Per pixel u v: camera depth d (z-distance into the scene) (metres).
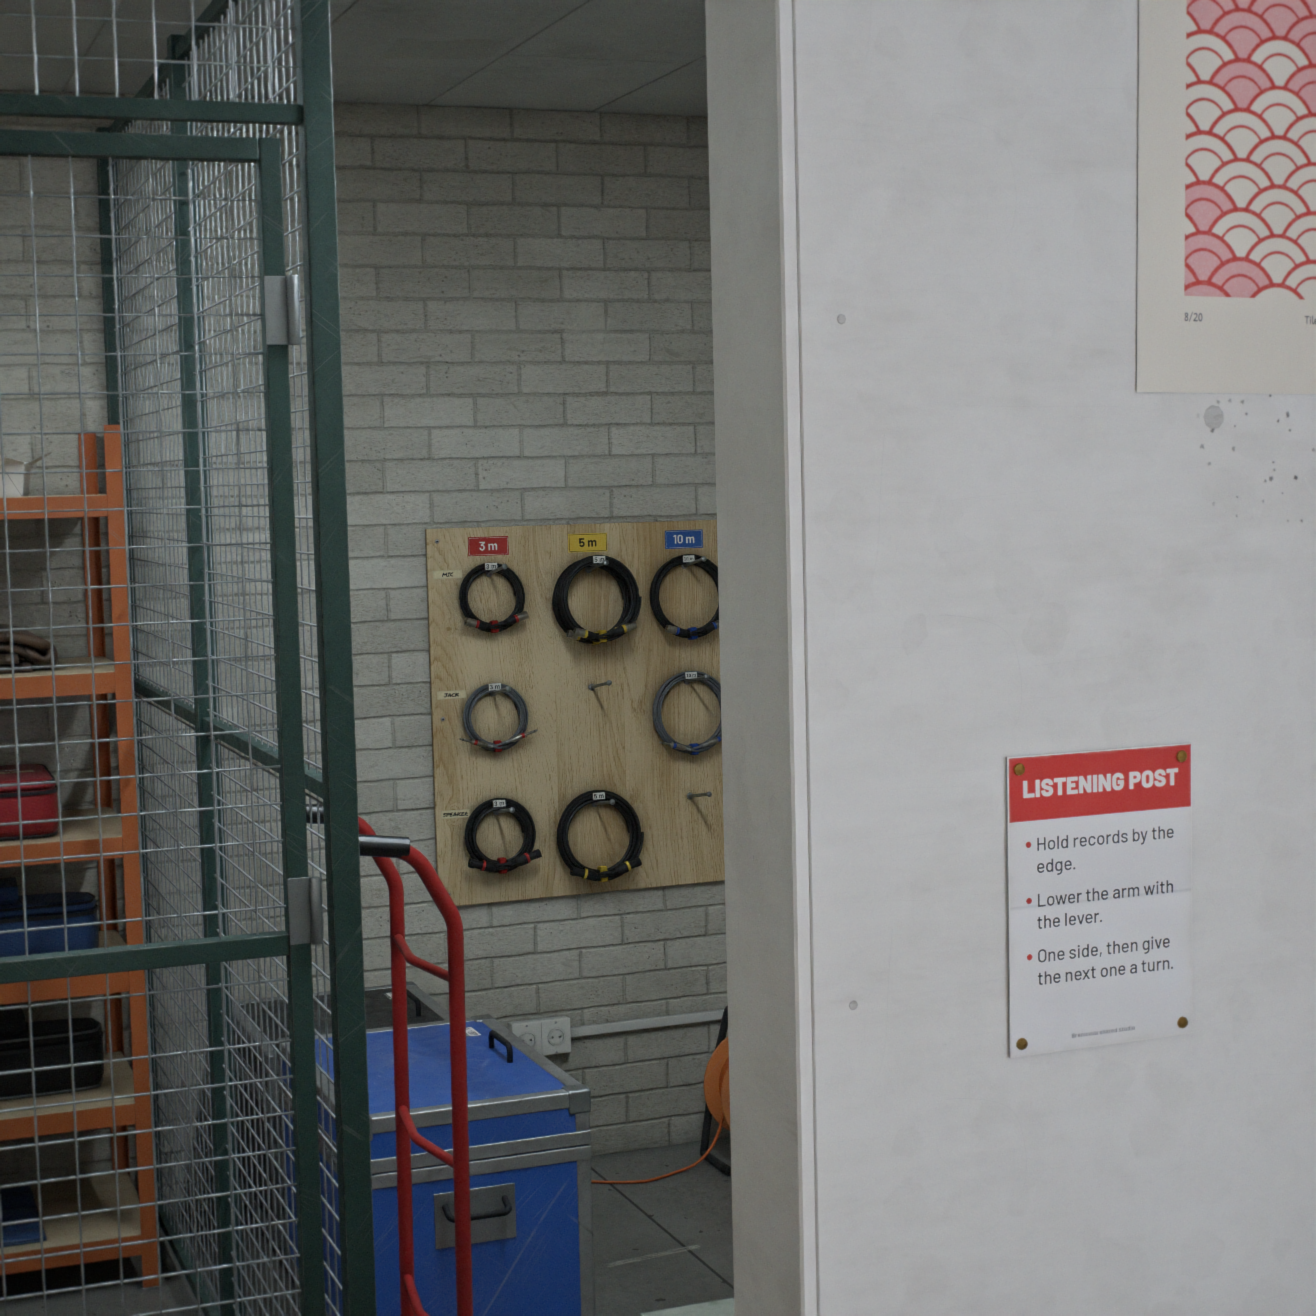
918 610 1.469
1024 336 1.484
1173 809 1.550
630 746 5.356
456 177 5.118
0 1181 4.896
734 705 1.527
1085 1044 1.537
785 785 1.453
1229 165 1.533
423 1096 3.949
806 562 1.436
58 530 4.846
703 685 5.415
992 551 1.486
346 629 2.937
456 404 5.155
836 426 1.437
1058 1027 1.528
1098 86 1.491
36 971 2.825
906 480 1.459
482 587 5.192
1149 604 1.534
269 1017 4.820
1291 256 1.557
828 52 1.417
